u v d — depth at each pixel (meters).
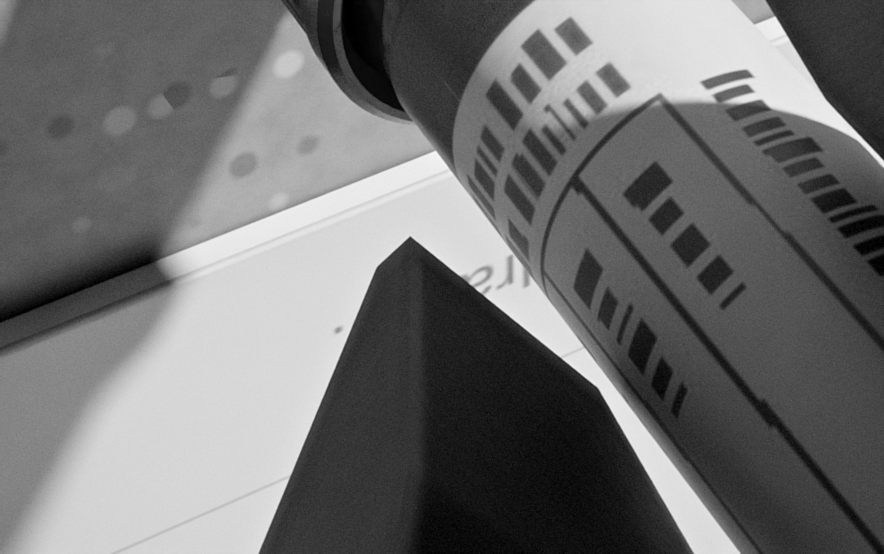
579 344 0.135
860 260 0.065
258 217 0.116
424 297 0.063
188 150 0.110
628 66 0.072
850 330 0.064
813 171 0.068
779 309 0.065
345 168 0.117
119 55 0.104
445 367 0.060
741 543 0.067
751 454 0.065
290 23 0.108
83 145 0.107
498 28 0.075
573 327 0.074
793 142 0.069
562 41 0.073
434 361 0.060
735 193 0.068
